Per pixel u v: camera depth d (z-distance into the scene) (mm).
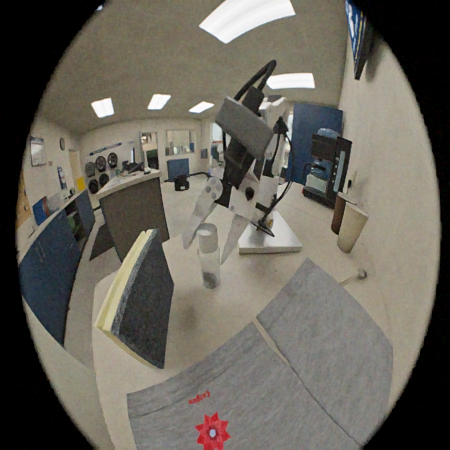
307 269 206
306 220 387
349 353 78
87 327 537
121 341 50
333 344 96
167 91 2173
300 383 75
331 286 168
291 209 457
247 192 158
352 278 167
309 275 194
